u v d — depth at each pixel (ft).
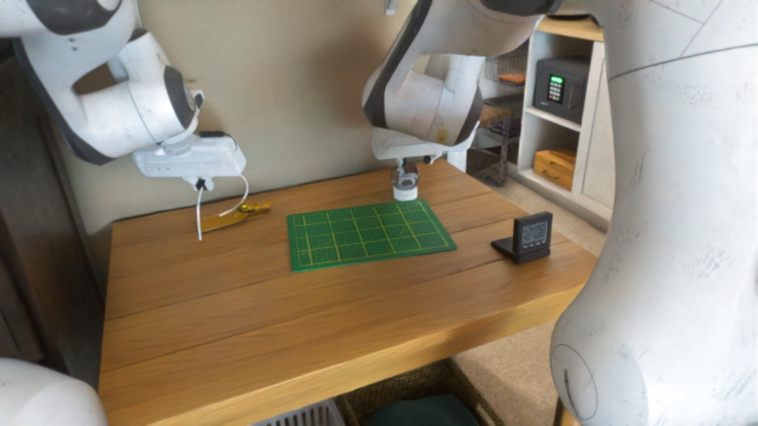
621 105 1.121
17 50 1.727
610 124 7.073
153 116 2.296
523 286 2.654
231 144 2.871
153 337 2.408
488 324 2.477
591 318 1.049
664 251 1.017
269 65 3.532
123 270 2.951
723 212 0.974
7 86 2.092
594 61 7.065
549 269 2.784
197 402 2.041
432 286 2.688
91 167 3.357
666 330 0.967
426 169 4.135
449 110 2.454
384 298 2.612
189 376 2.172
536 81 8.612
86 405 0.978
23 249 2.136
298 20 3.482
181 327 2.467
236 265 2.951
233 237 3.251
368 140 4.075
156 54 2.434
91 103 2.245
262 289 2.726
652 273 1.018
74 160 3.299
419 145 3.171
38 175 2.673
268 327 2.443
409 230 3.222
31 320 2.174
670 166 1.027
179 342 2.370
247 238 3.232
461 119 2.462
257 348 2.313
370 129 4.041
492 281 2.706
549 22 8.002
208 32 3.294
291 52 3.553
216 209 3.628
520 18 1.740
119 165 3.421
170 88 2.315
